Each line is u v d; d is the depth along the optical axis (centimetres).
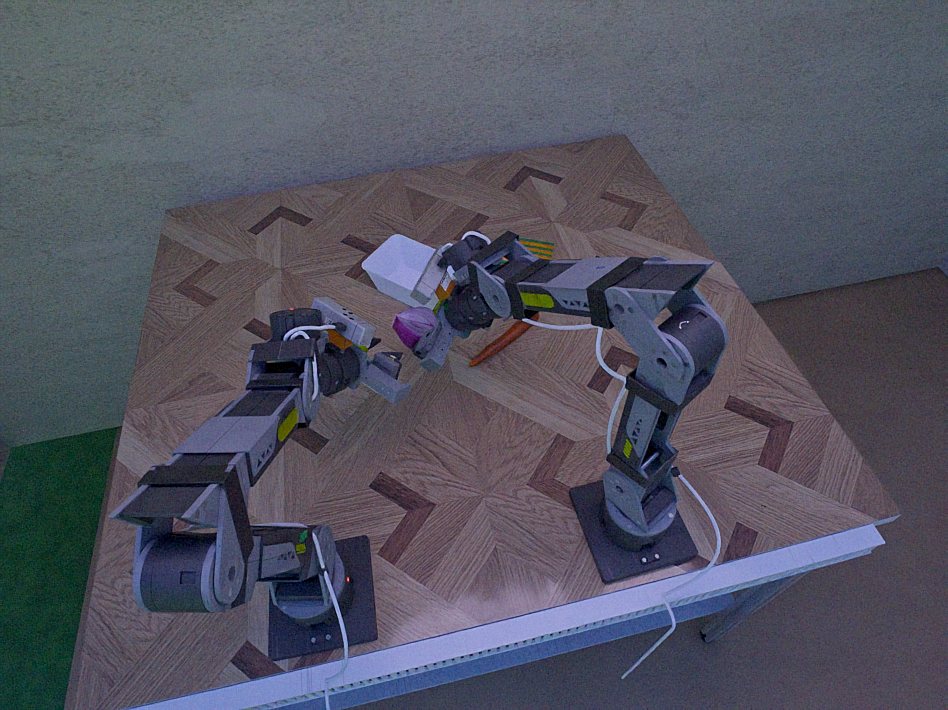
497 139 147.6
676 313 53.8
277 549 53.5
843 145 173.9
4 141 121.3
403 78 130.3
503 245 71.9
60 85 115.5
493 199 133.6
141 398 101.3
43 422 192.8
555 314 110.0
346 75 127.0
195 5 110.2
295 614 69.4
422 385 100.6
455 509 85.9
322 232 128.5
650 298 49.6
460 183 138.1
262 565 50.3
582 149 145.4
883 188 192.6
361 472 90.4
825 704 141.1
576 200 132.1
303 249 125.1
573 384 99.5
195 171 136.5
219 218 133.4
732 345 103.5
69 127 122.2
